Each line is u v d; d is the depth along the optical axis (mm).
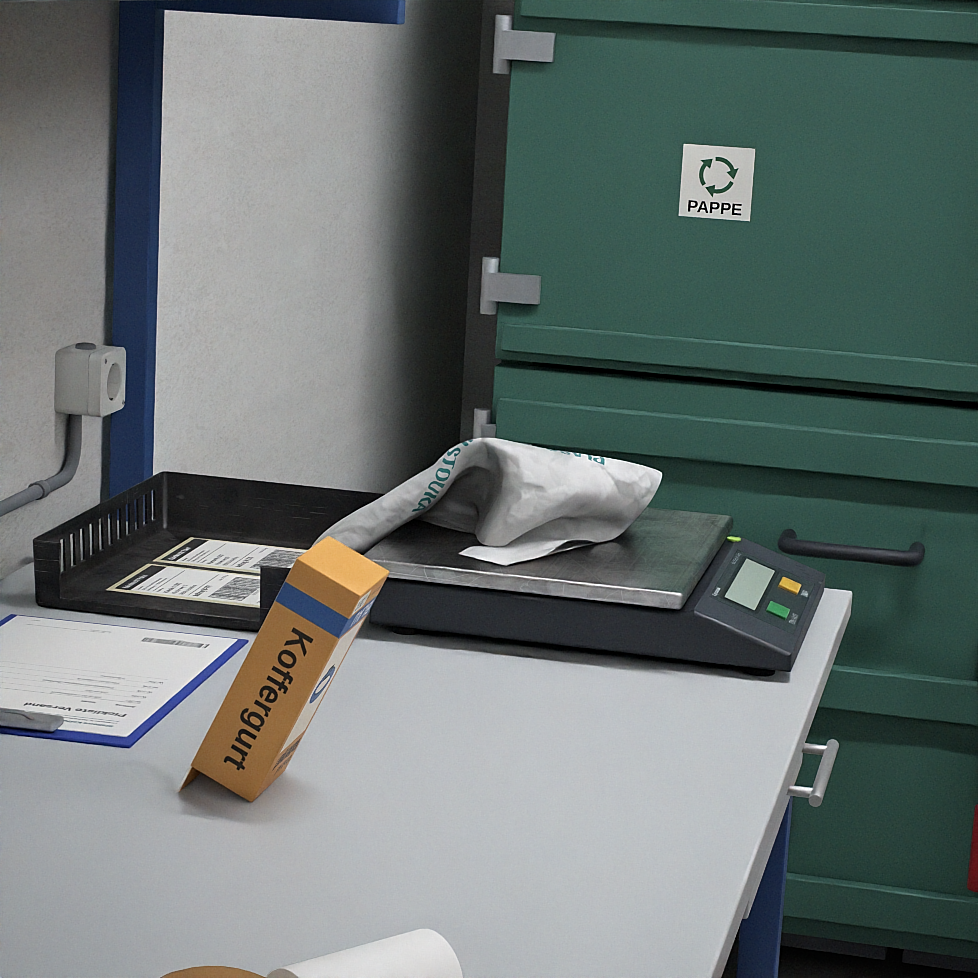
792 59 3320
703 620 2170
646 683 2142
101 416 2478
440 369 4087
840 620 2390
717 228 3389
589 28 3375
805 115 3331
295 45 3142
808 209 3355
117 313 2586
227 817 1755
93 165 2522
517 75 3411
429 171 3882
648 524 2419
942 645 3432
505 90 4140
